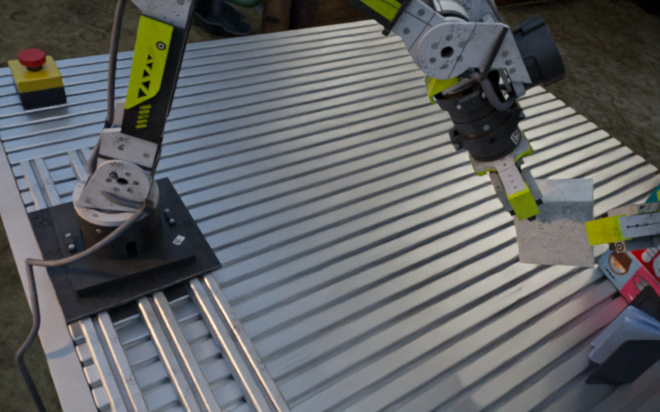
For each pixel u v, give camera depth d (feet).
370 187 2.968
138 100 1.655
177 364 1.924
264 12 8.426
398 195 2.962
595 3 13.023
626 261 2.655
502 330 2.418
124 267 2.098
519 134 1.861
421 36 1.546
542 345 2.448
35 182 2.424
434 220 2.899
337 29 4.304
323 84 3.662
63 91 2.971
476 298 2.526
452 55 1.574
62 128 2.872
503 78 1.685
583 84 9.732
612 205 3.245
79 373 1.949
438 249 2.713
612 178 3.511
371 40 4.263
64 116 2.943
